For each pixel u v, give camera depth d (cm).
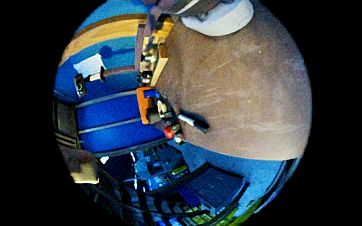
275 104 6.2
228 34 9.3
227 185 70.7
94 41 10.2
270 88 6.6
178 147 287.5
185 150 240.1
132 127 100.1
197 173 127.1
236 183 65.7
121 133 90.0
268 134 7.3
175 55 26.1
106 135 76.8
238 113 12.4
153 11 7.7
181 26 18.9
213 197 57.4
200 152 171.9
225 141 15.6
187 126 28.6
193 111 24.0
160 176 233.2
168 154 270.0
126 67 26.2
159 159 239.8
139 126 105.5
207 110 19.1
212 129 18.6
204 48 15.2
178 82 28.0
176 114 34.4
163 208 70.4
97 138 66.8
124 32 17.0
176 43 23.8
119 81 72.6
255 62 7.6
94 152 56.9
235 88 12.1
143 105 63.3
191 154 211.4
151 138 110.8
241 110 11.8
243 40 7.6
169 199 85.7
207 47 14.5
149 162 293.5
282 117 5.1
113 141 80.9
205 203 52.3
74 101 37.4
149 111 51.7
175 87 30.6
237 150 12.9
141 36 14.9
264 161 49.0
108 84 66.1
